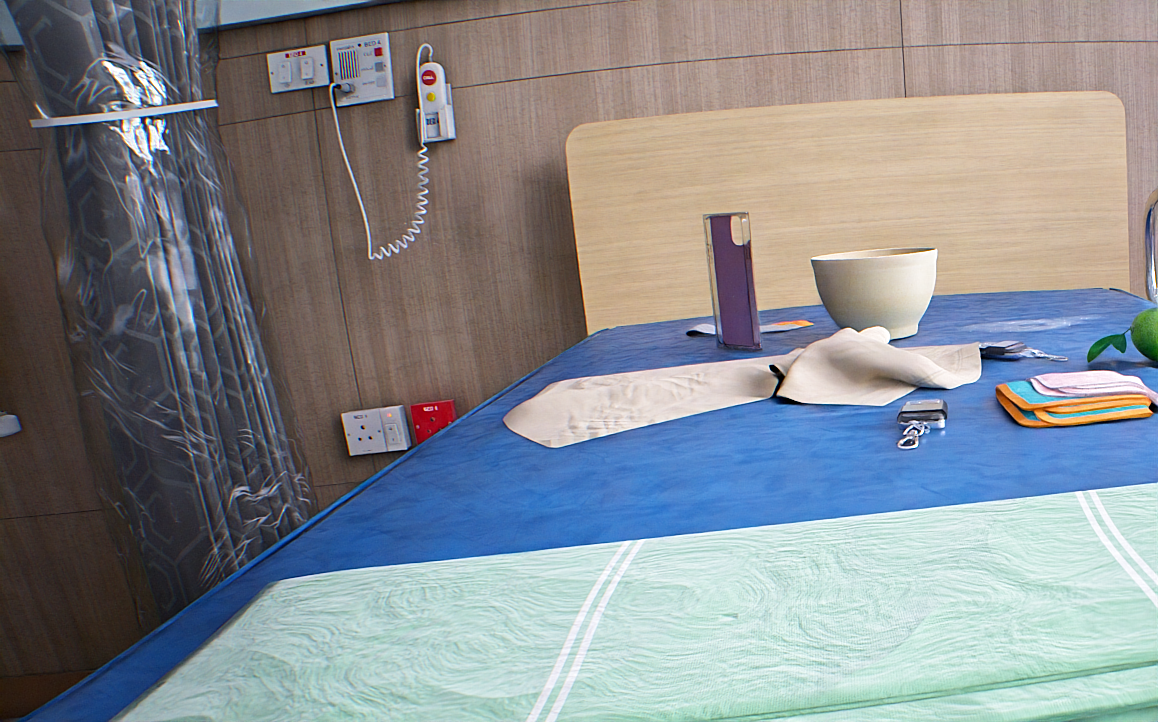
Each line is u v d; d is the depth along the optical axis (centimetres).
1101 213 176.4
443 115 156.2
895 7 170.2
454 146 161.0
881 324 121.2
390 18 151.8
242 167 152.7
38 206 145.5
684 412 88.0
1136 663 38.2
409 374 170.7
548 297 172.5
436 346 170.4
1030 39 176.5
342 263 162.1
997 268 175.6
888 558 49.5
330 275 162.2
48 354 152.8
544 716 34.9
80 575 165.4
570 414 88.7
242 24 144.0
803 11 167.2
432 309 168.4
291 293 161.3
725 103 169.3
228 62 146.8
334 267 162.0
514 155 163.9
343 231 160.5
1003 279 176.4
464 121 160.2
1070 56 178.8
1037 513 55.0
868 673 38.0
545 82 161.4
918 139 166.5
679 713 35.2
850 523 54.4
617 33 161.7
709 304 167.4
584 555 51.0
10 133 141.3
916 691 36.5
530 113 162.4
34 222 146.1
